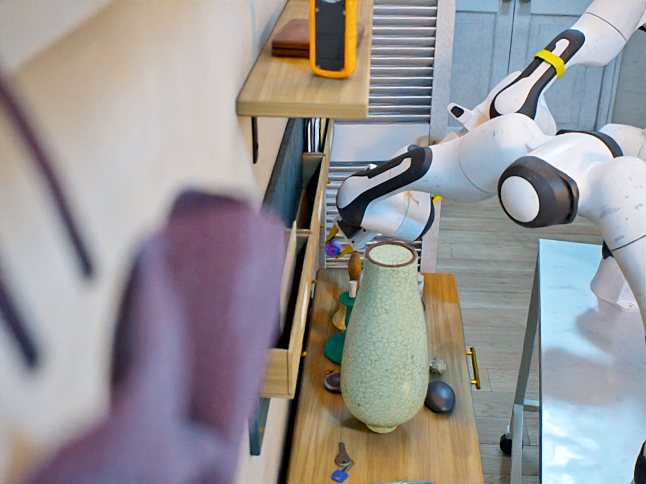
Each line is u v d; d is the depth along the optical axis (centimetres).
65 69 33.1
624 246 104.6
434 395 135.3
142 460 11.3
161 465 12.0
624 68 389.4
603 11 159.1
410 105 205.1
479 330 294.2
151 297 11.5
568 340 164.7
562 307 175.8
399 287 115.5
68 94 33.6
